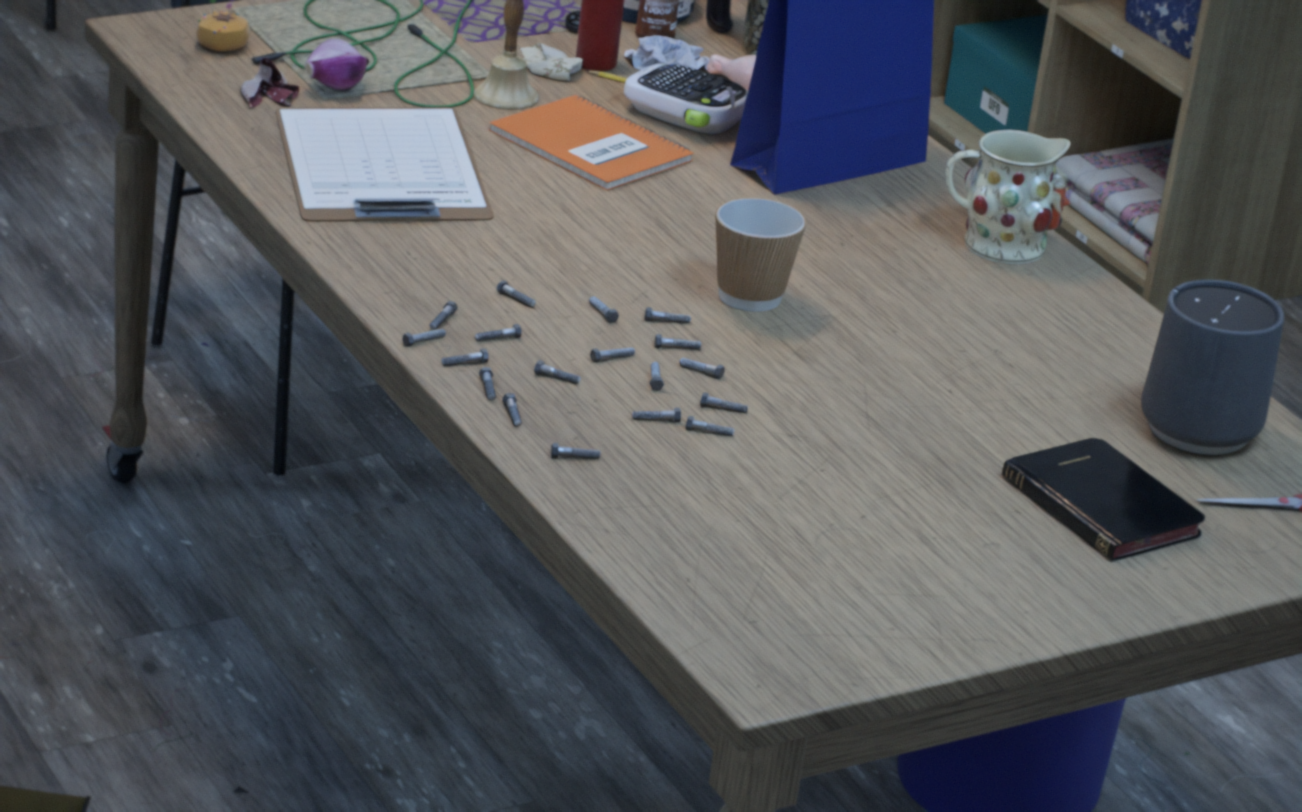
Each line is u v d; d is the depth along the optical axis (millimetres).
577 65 4398
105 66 6027
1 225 5449
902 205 4162
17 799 4033
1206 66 5309
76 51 6073
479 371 3669
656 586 3345
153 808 4137
